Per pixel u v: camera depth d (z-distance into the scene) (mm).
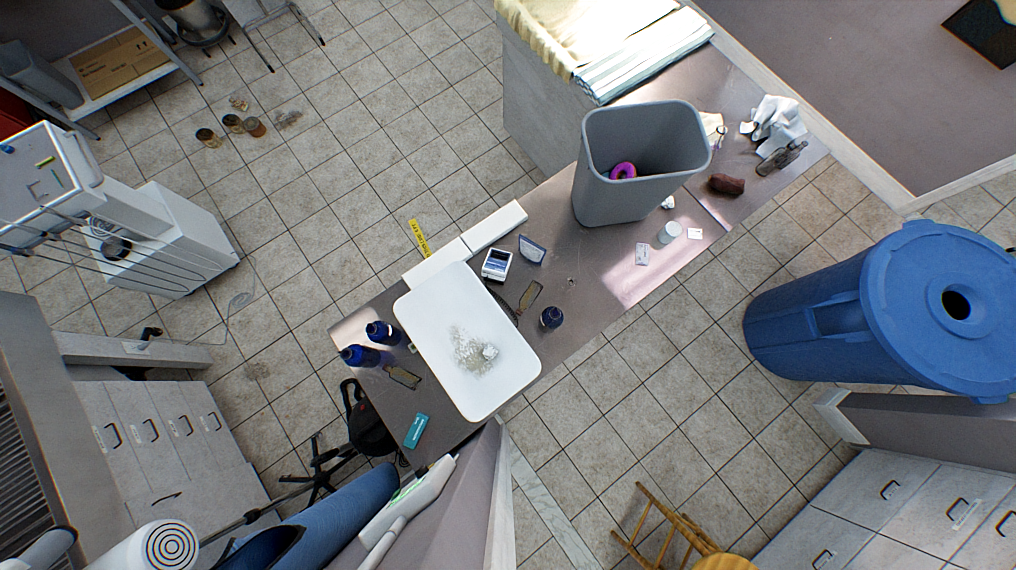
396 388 1221
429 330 1202
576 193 1281
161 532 914
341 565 698
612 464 2007
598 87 1479
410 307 1219
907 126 2103
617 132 1157
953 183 2074
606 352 2163
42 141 1436
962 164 2009
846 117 2319
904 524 1476
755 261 2310
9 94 2317
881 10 1914
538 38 1597
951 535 1337
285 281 2271
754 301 2184
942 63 1849
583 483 1982
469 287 1234
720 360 2152
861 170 2413
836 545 1587
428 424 1192
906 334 1335
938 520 1407
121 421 1473
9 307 1355
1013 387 1287
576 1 1638
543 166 2402
